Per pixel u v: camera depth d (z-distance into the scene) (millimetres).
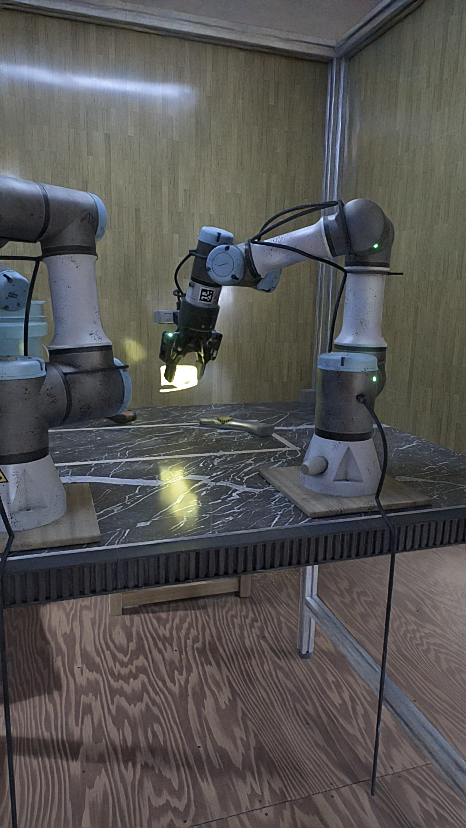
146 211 1414
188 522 752
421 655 1823
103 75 1323
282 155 1494
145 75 1351
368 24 1298
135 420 1352
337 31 2914
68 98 1309
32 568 624
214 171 1447
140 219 1413
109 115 1344
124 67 1333
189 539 707
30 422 692
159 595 2056
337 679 1698
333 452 840
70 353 760
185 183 1430
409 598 2169
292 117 1483
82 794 1289
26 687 1633
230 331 1546
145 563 668
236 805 1270
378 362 933
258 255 878
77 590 645
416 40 1198
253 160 1473
